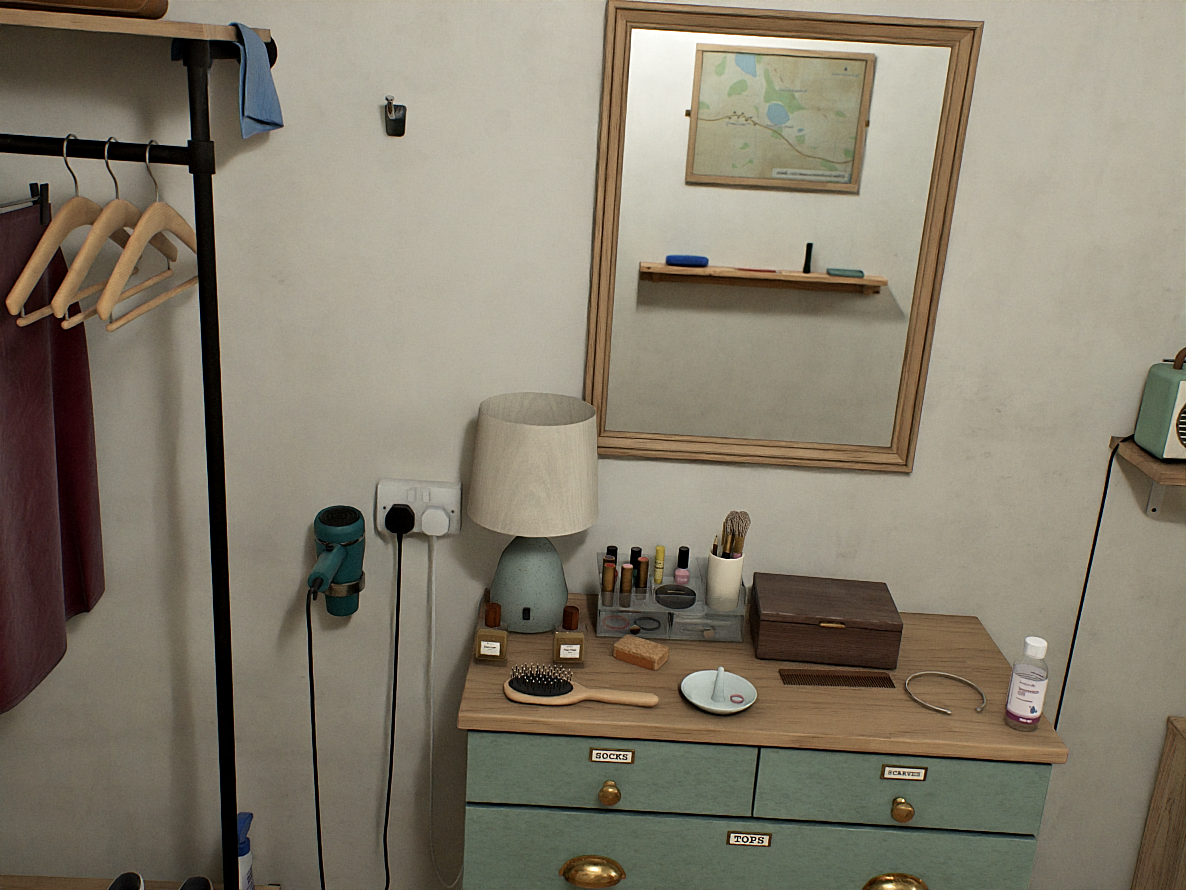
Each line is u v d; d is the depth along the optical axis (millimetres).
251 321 1990
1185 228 1935
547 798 1773
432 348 2003
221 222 1939
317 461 2069
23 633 1774
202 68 1579
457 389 2026
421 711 2225
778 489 2081
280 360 2011
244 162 1908
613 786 1736
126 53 1857
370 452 2063
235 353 2008
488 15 1836
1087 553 2117
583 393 2027
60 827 2307
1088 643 2173
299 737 2244
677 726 1719
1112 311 1979
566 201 1925
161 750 2253
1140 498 2083
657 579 2053
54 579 1863
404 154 1903
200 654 2189
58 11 1659
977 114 1880
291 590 2147
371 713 2227
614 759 1748
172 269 1963
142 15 1658
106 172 1915
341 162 1907
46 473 1821
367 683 2207
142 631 2174
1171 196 1919
